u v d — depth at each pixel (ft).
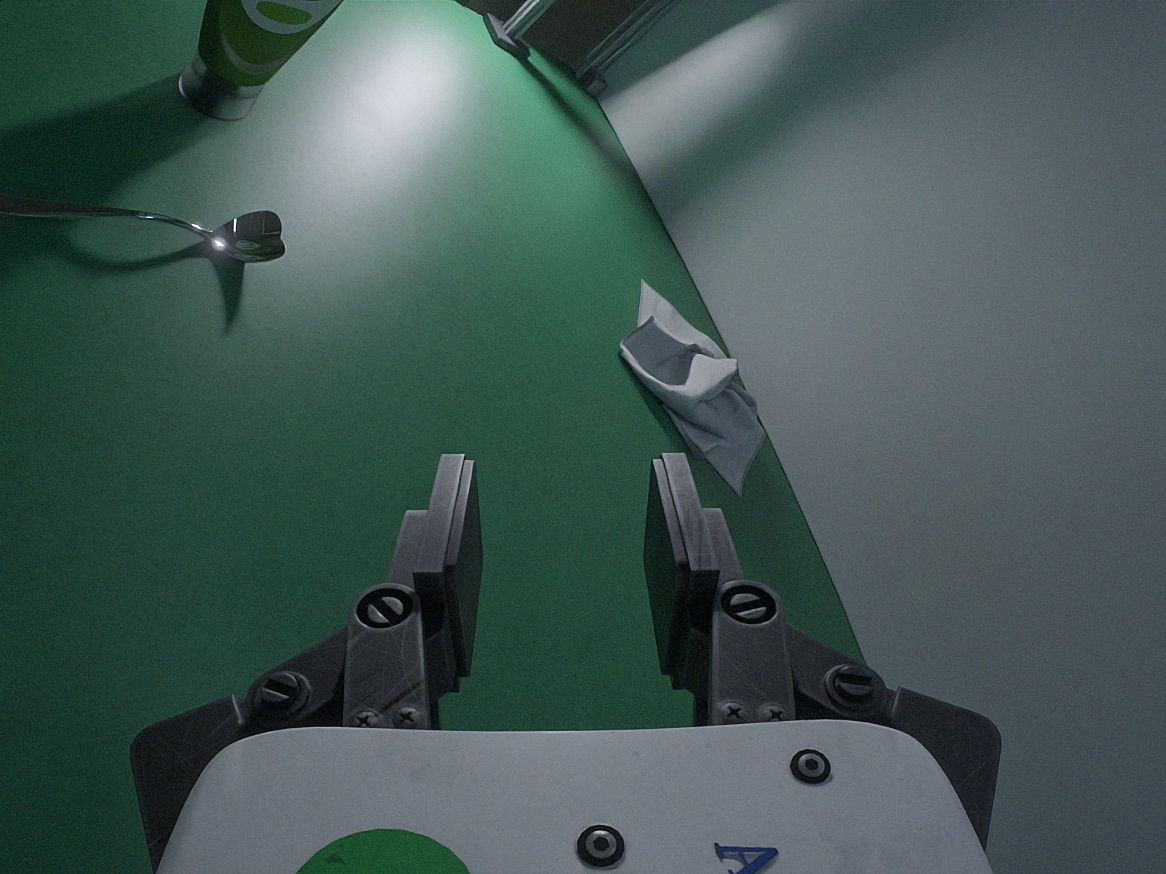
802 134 2.510
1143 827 1.668
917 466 2.252
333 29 1.810
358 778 0.239
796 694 0.332
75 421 0.848
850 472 2.412
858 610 2.378
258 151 1.365
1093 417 1.858
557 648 1.334
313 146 1.507
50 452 0.801
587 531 1.574
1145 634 1.717
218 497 0.975
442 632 0.367
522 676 1.238
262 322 1.184
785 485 2.531
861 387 2.386
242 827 0.214
